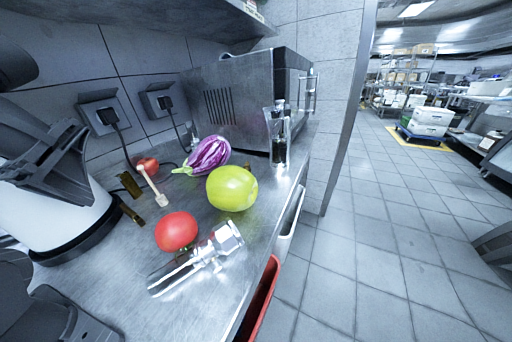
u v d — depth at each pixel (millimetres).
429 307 576
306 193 1168
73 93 288
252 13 412
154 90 418
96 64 311
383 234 982
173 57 484
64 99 276
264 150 444
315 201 1164
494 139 1233
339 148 843
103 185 371
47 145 130
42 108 246
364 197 1323
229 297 153
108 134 341
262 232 223
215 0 304
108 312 141
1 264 85
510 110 1104
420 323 538
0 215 142
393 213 1118
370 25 498
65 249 196
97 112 299
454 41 3671
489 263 655
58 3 191
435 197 1170
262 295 777
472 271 647
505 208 920
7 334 85
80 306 144
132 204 314
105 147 371
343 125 768
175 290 162
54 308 115
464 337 475
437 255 772
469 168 1420
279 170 355
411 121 2183
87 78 304
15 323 89
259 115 387
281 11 624
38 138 121
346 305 680
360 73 607
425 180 1385
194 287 164
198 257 168
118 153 402
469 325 498
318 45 633
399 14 3617
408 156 1835
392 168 1651
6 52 111
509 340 466
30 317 96
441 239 848
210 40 592
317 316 663
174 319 137
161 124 503
